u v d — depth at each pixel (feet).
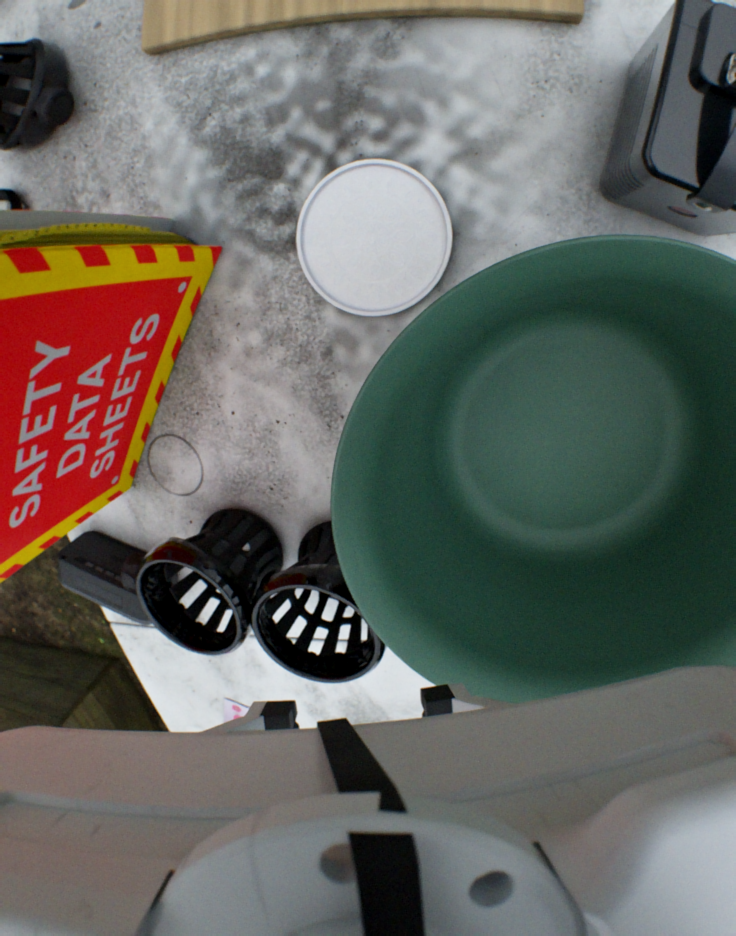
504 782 0.246
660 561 1.026
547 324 1.008
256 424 1.302
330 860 0.170
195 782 0.268
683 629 0.869
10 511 0.899
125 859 0.183
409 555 0.972
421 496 1.072
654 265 0.557
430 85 0.870
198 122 0.994
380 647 1.088
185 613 1.326
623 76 0.770
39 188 1.140
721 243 0.864
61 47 0.944
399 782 0.261
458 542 1.144
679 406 1.004
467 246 1.005
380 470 0.838
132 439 1.302
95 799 0.238
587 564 1.160
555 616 1.058
